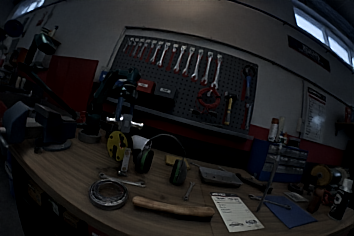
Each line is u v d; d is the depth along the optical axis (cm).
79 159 36.4
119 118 40.8
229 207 33.1
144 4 103.5
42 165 22.7
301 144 81.8
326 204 27.2
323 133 79.3
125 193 28.1
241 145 85.4
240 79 87.2
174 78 89.3
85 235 30.0
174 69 90.1
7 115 17.5
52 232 33.8
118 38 99.8
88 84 87.1
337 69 86.5
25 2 153.2
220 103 86.0
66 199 17.9
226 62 89.1
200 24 97.5
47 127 29.8
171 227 21.8
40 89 100.4
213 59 89.7
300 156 66.1
